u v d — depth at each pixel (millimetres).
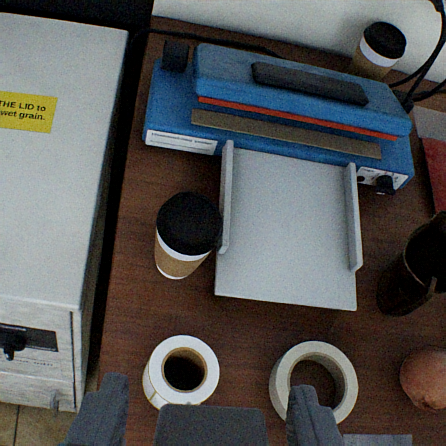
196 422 152
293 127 694
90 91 738
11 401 1269
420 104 860
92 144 700
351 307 613
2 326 686
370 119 631
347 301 615
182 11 800
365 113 630
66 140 693
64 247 628
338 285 622
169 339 529
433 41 822
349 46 847
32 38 757
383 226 727
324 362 609
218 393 573
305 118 645
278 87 615
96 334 1463
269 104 614
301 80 616
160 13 804
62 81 734
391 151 719
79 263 624
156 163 685
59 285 606
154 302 603
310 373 608
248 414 159
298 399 237
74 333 694
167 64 681
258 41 831
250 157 674
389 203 748
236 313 620
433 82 896
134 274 612
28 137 682
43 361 839
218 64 628
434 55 640
